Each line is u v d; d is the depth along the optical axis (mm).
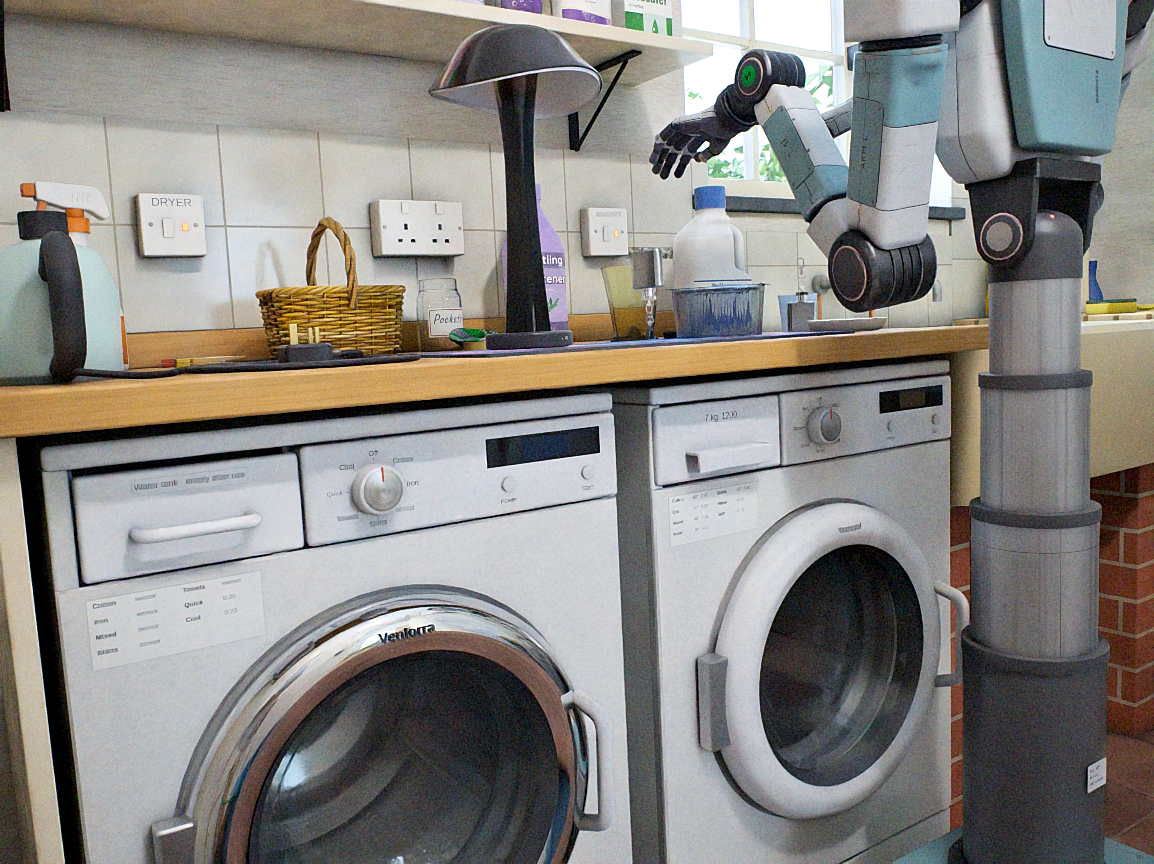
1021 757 1093
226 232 1407
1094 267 2583
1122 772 1867
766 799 1254
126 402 777
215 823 847
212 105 1393
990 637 1118
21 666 772
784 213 2061
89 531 816
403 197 1559
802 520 1277
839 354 1253
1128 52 1203
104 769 834
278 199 1447
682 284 1728
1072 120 1028
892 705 1413
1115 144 2591
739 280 1745
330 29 1383
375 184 1531
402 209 1512
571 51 1119
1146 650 2011
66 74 1286
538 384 997
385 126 1544
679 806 1217
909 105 1007
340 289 1278
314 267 1395
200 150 1380
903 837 1488
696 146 1439
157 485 844
